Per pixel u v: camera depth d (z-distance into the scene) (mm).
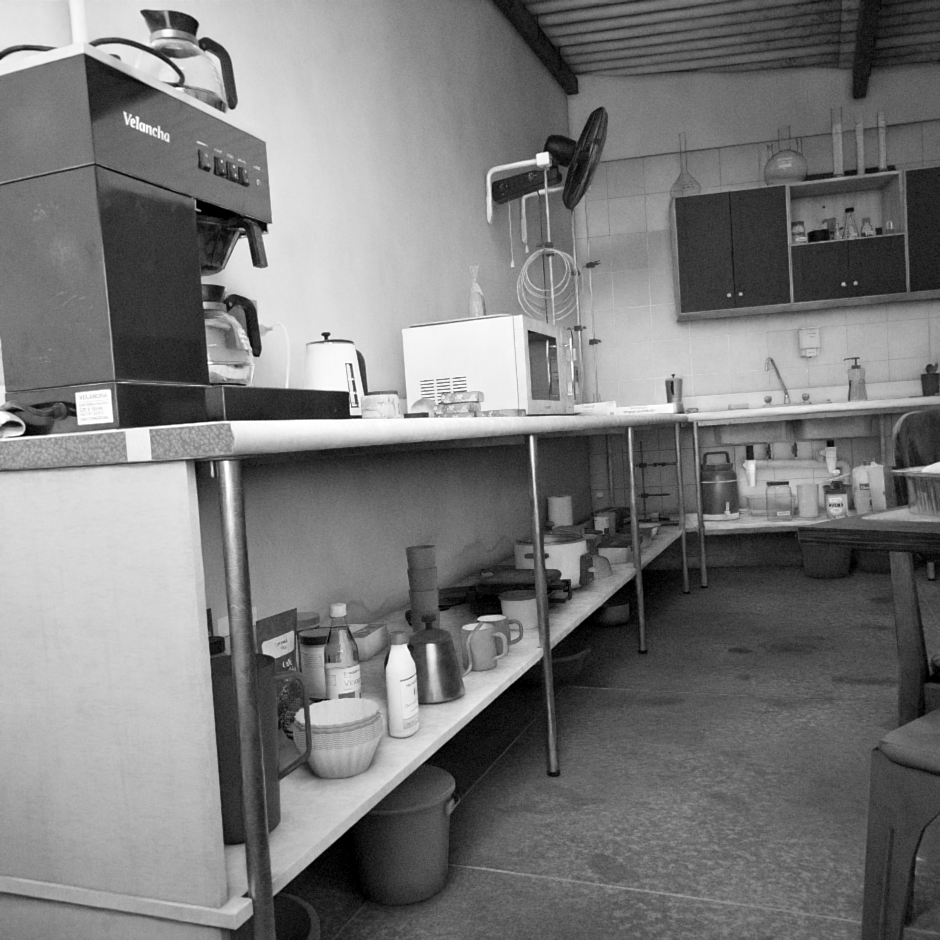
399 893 1638
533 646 2202
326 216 2505
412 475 2946
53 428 1305
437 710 1739
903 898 1079
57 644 1118
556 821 1946
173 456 1026
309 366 2127
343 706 1528
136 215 1315
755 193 4659
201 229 1509
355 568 2562
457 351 2585
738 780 2103
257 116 2216
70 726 1119
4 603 1148
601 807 2002
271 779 1241
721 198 4688
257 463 2097
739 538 5077
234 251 2099
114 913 1110
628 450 3276
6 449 1122
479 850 1836
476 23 3735
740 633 3519
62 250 1277
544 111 4642
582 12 4280
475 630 1908
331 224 2529
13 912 1175
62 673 1118
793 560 5035
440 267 3252
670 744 2362
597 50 4693
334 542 2459
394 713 1590
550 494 4424
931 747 1073
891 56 4719
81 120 1247
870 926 1112
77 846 1127
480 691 1848
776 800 1983
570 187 3759
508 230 4003
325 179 2510
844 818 1878
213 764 1049
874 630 3436
